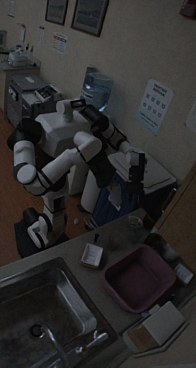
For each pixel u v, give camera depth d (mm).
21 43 3729
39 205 2420
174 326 532
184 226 651
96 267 1045
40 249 1852
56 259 1060
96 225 2239
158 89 1722
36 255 1051
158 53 1603
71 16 2328
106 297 970
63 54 2672
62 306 1035
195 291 969
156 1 1444
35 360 809
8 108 3290
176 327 530
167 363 402
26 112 2889
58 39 2677
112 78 2107
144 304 903
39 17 2953
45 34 2925
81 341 782
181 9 1276
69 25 2408
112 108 2228
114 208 1907
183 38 1383
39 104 1115
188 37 1350
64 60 2690
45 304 1020
